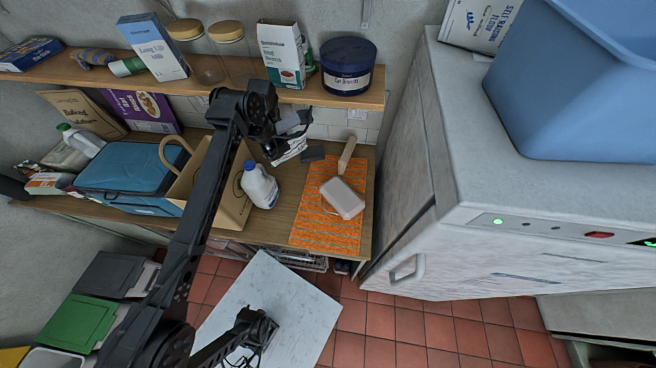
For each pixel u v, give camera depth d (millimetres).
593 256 359
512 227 315
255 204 855
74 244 1168
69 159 960
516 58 323
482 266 516
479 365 1268
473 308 1427
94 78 718
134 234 1292
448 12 465
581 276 463
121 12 716
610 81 206
